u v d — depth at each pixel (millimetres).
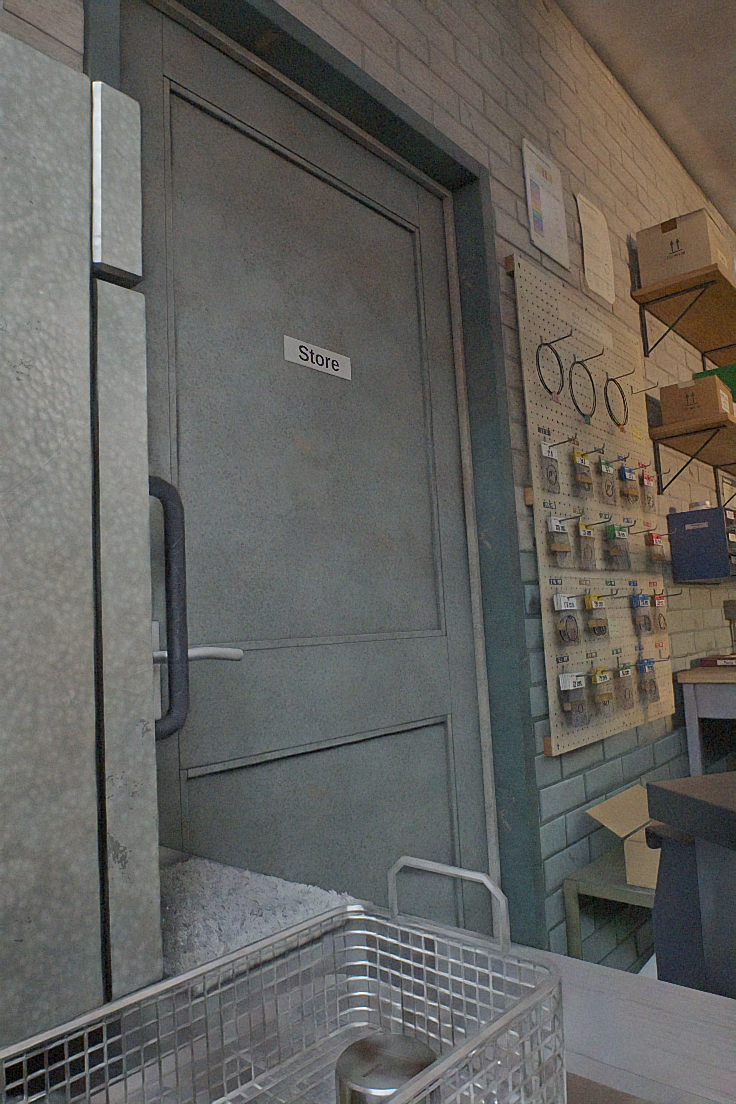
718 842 665
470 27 1739
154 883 367
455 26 1675
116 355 384
